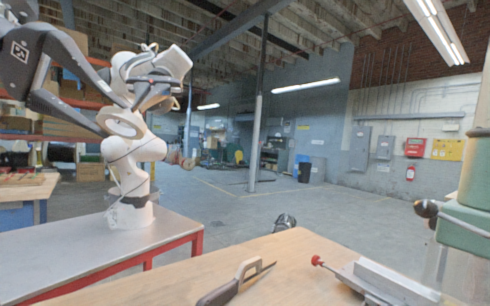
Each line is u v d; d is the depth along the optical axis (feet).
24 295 1.618
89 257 2.147
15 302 1.582
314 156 24.524
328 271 1.967
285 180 23.031
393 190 18.732
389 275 1.612
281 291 1.650
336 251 2.358
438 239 1.236
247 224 10.146
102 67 16.277
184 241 2.887
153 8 18.651
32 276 1.817
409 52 17.732
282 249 2.302
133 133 1.237
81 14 20.323
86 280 1.961
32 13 1.253
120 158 2.643
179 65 1.779
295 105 27.572
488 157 1.114
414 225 12.000
